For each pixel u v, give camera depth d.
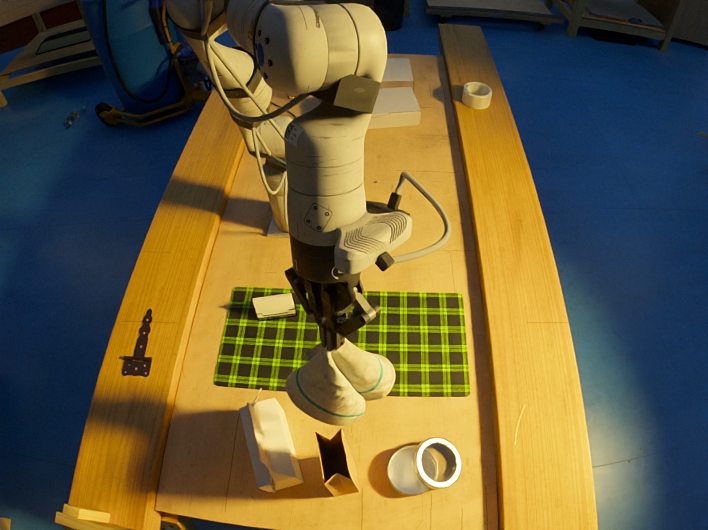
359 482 0.783
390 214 0.400
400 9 2.940
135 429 0.808
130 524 0.692
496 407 0.836
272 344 0.956
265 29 0.282
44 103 2.779
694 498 1.192
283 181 0.970
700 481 1.226
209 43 0.486
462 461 0.801
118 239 1.947
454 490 0.768
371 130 1.379
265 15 0.287
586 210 2.000
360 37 0.298
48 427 1.402
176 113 2.408
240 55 0.630
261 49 0.289
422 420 0.853
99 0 1.739
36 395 1.477
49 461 1.323
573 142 2.302
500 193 1.171
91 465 0.755
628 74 2.810
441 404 0.872
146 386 0.865
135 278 1.029
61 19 3.927
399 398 0.882
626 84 2.719
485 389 0.887
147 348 0.917
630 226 1.940
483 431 0.834
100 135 2.451
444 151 1.316
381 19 3.001
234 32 0.377
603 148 2.278
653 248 1.860
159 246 1.086
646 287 1.735
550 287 0.994
